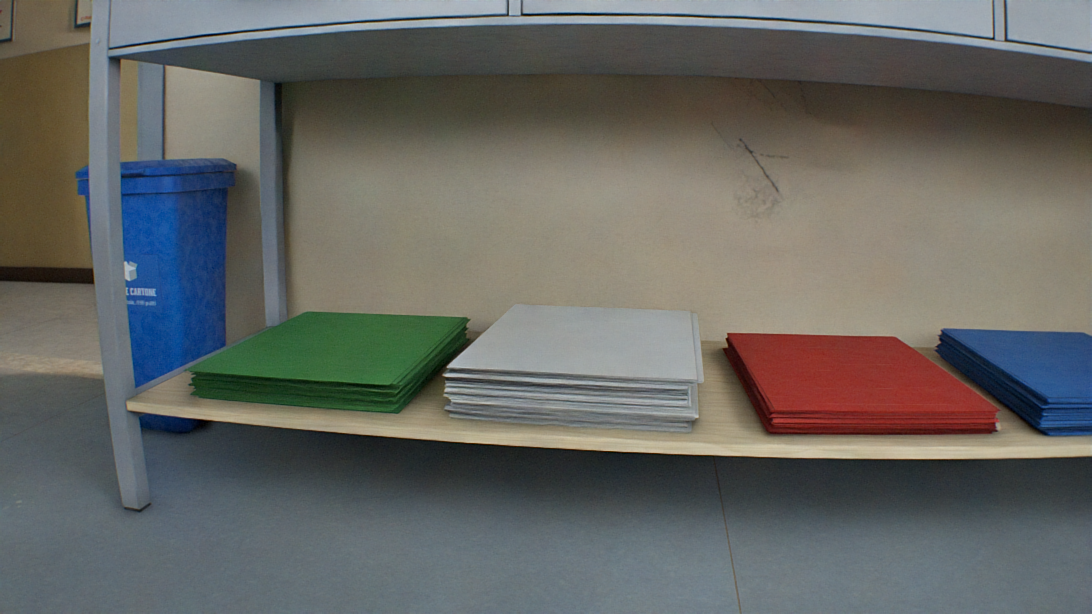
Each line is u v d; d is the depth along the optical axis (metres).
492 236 1.724
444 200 1.722
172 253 1.494
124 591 0.948
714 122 1.622
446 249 1.742
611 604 1.007
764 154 1.620
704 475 1.448
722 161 1.634
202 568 1.040
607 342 1.286
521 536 1.202
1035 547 1.087
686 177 1.650
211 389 1.192
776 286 1.667
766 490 1.374
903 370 1.269
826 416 1.068
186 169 1.475
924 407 1.067
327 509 1.270
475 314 1.760
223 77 1.734
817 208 1.626
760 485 1.397
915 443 1.032
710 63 1.322
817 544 1.162
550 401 1.116
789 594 1.019
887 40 0.947
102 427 1.583
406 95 1.690
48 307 2.924
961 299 1.619
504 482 1.411
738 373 1.366
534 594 1.031
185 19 1.030
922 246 1.610
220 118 1.753
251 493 1.312
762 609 0.984
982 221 1.582
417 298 1.770
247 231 1.794
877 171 1.595
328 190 1.751
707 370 1.422
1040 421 1.032
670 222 1.671
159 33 1.039
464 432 1.091
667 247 1.681
